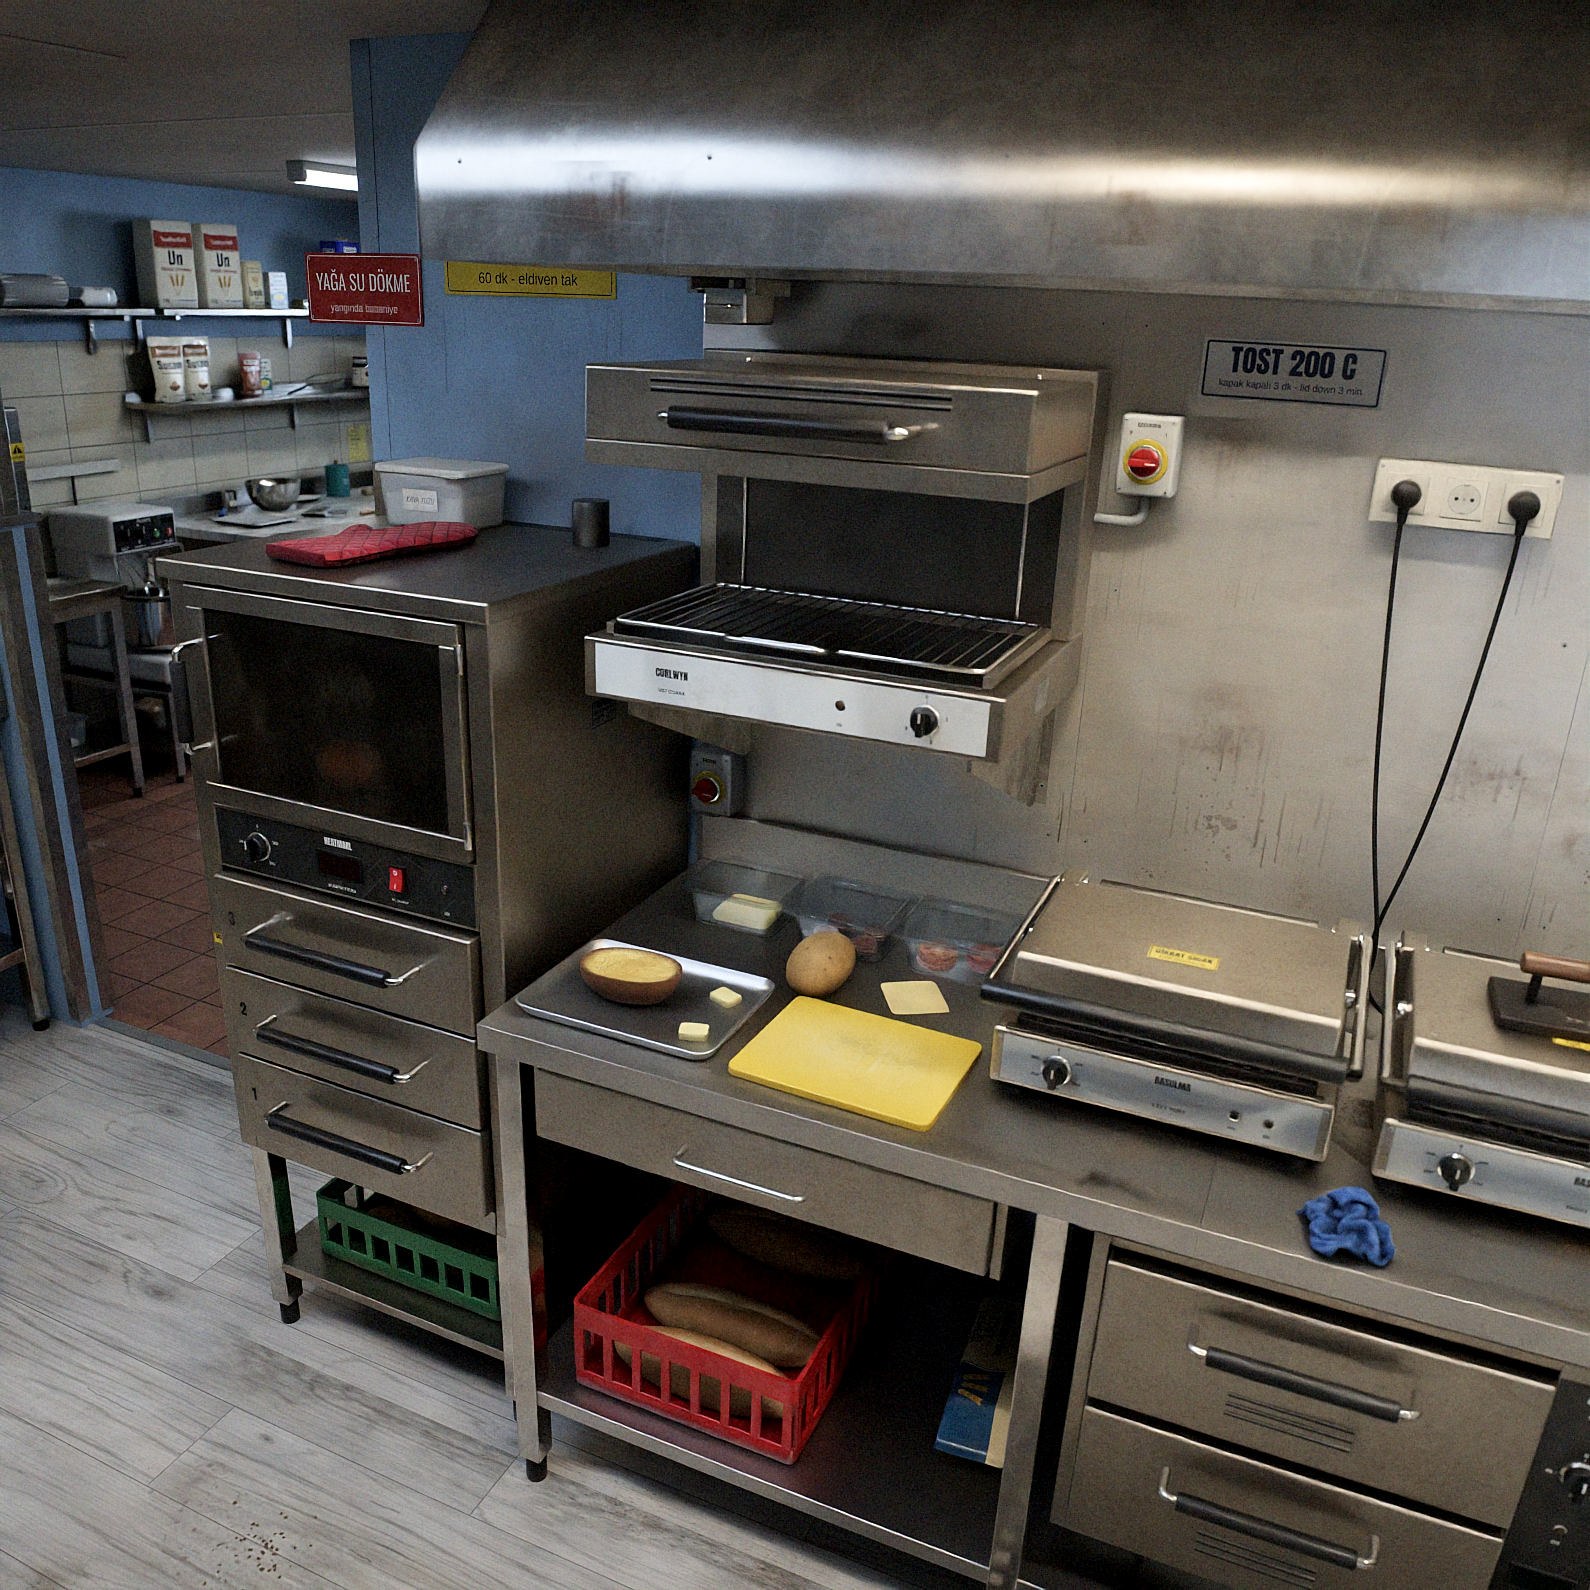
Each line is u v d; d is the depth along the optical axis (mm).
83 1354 2315
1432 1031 1480
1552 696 1746
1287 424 1777
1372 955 1884
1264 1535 1481
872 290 1949
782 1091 1674
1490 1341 1374
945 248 1215
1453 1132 1454
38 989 3290
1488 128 1024
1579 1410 1356
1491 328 1645
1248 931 1711
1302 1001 1537
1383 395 1719
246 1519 2016
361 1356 2350
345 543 1922
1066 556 1858
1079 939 1671
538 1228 1953
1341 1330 1419
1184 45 1148
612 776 2084
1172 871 2038
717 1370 1916
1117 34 1176
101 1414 2192
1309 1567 1530
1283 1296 1464
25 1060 3193
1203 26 1150
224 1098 3086
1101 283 1630
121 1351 2328
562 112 1354
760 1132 1654
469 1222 2094
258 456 5896
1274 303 1738
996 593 1914
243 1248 2602
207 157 4170
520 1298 1976
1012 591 1904
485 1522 2036
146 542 4978
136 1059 3223
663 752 2227
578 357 2182
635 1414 2003
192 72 2527
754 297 1901
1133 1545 1626
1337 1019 1500
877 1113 1619
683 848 2362
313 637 2174
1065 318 1852
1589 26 1035
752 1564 1987
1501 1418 1373
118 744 4758
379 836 1896
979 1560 1783
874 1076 1692
